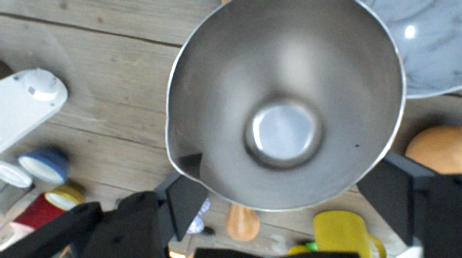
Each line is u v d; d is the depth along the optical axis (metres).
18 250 0.050
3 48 0.278
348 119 0.111
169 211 0.075
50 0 0.220
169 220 0.075
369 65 0.081
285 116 0.196
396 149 0.255
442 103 0.208
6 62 0.293
